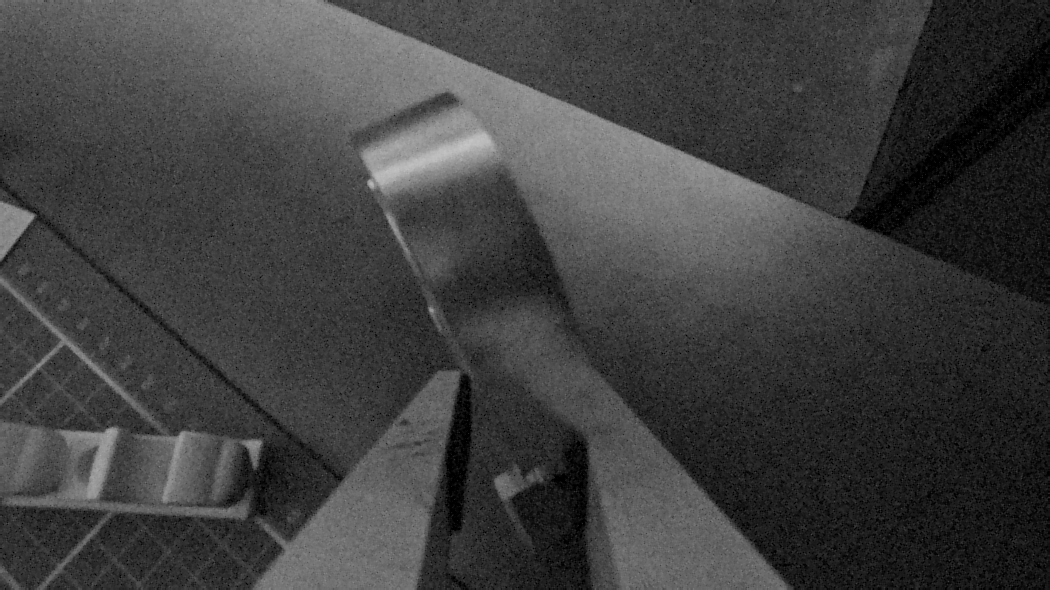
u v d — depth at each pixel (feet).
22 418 0.588
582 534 0.553
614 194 0.681
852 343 0.615
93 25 0.781
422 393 0.411
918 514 0.555
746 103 4.173
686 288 0.639
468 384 0.432
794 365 0.607
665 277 0.644
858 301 0.631
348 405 0.599
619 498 0.299
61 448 0.508
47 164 0.705
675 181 0.686
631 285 0.641
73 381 0.600
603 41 4.386
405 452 0.340
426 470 0.323
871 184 2.776
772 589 0.242
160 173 0.699
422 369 0.611
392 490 0.306
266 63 0.755
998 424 0.584
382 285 0.645
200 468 0.459
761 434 0.583
